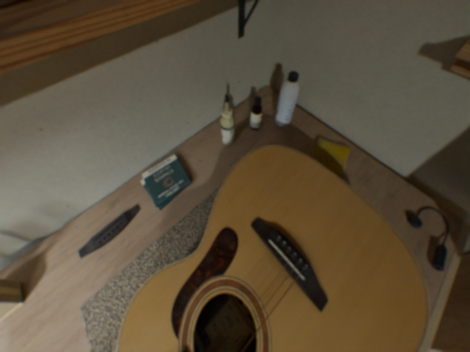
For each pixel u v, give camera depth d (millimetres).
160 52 397
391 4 412
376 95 517
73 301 370
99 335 336
